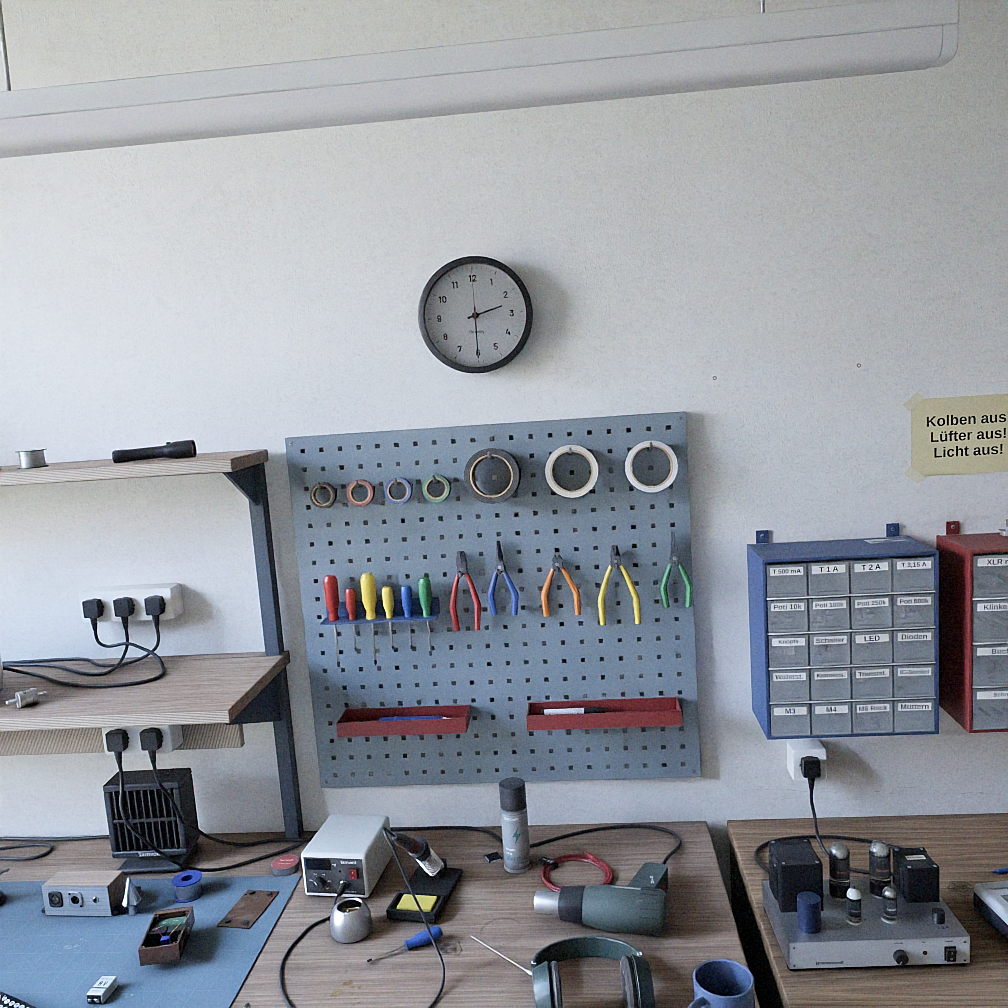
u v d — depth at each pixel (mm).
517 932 1530
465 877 1710
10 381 1853
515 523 1790
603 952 1445
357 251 1759
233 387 1818
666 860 1692
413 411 1796
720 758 1850
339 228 1755
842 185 1671
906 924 1400
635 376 1752
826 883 1523
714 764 1853
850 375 1719
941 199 1661
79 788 1975
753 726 1835
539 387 1769
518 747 1858
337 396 1804
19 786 1986
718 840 1876
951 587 1689
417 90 1151
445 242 1743
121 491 1869
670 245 1711
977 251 1669
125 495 1869
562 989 1381
